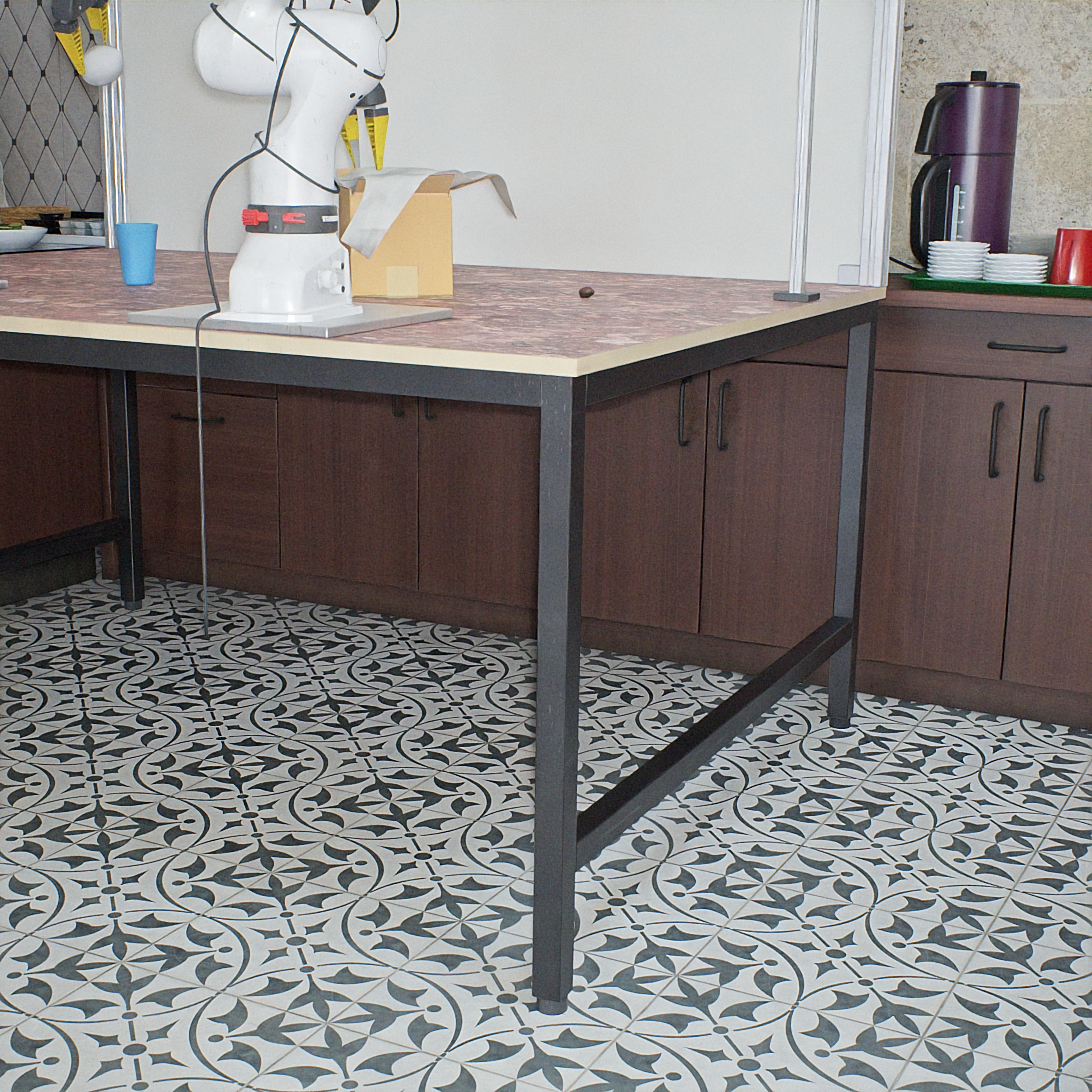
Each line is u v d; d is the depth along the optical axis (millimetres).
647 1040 2081
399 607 3923
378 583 3858
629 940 2344
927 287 3141
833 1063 2036
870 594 3314
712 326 2302
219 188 3666
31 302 2486
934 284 3128
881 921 2415
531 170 3327
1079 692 3162
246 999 2165
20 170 4624
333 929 2363
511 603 3703
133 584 3935
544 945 2118
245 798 2830
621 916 2417
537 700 2052
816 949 2326
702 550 3471
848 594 3156
